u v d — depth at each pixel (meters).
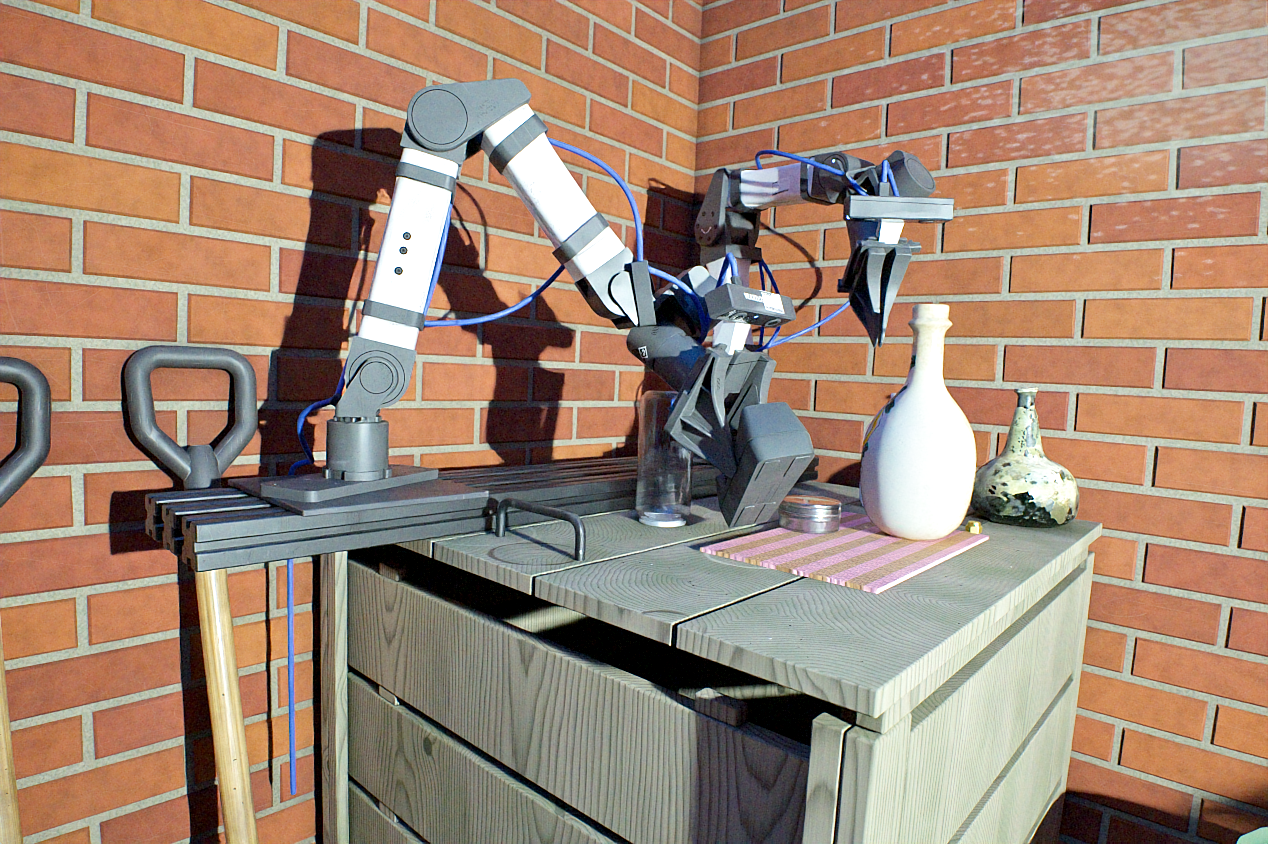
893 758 0.461
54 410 0.741
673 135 1.440
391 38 0.984
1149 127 0.966
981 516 0.986
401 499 0.690
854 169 0.972
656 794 0.584
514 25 1.132
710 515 0.926
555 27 1.195
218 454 0.817
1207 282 0.930
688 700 0.577
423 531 0.724
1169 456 0.964
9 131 0.689
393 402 0.727
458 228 1.094
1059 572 0.810
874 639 0.499
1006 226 1.099
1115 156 0.996
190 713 0.862
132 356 0.776
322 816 1.002
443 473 0.910
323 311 0.949
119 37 0.748
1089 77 1.013
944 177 1.162
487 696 0.735
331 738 0.938
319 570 0.974
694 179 1.500
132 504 0.800
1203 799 0.939
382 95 0.982
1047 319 1.065
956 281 1.153
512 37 1.132
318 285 0.941
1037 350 1.076
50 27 0.701
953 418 0.775
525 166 0.750
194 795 0.871
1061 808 1.007
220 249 0.848
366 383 0.711
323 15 0.910
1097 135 1.010
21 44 0.685
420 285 0.734
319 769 0.995
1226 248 0.913
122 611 0.800
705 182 1.481
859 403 1.271
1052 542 0.841
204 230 0.836
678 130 1.455
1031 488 0.902
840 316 1.291
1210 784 0.932
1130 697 0.999
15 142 0.694
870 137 1.242
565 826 0.661
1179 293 0.954
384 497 0.696
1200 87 0.926
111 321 0.771
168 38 0.785
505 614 1.158
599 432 1.354
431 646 0.803
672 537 0.791
